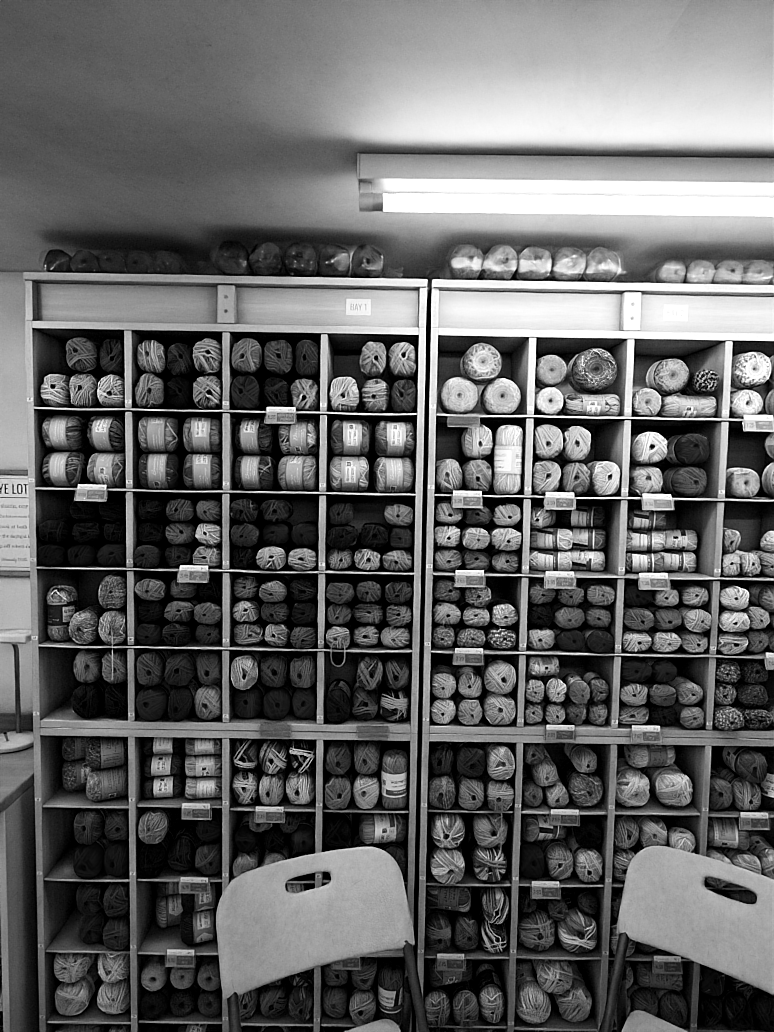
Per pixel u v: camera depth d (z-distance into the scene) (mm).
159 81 1015
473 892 2026
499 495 1705
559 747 1995
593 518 1772
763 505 1939
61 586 1780
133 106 1087
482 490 1724
